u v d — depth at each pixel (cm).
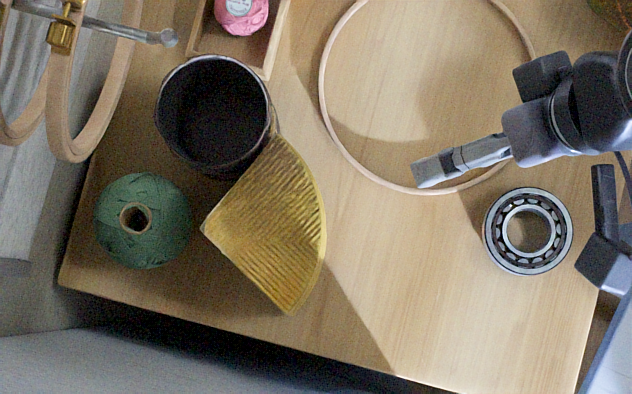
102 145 104.5
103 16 99.1
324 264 103.1
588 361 182.7
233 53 104.4
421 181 76.1
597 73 62.5
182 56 104.9
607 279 64.6
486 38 104.3
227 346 144.0
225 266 103.4
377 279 102.9
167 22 105.2
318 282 103.0
